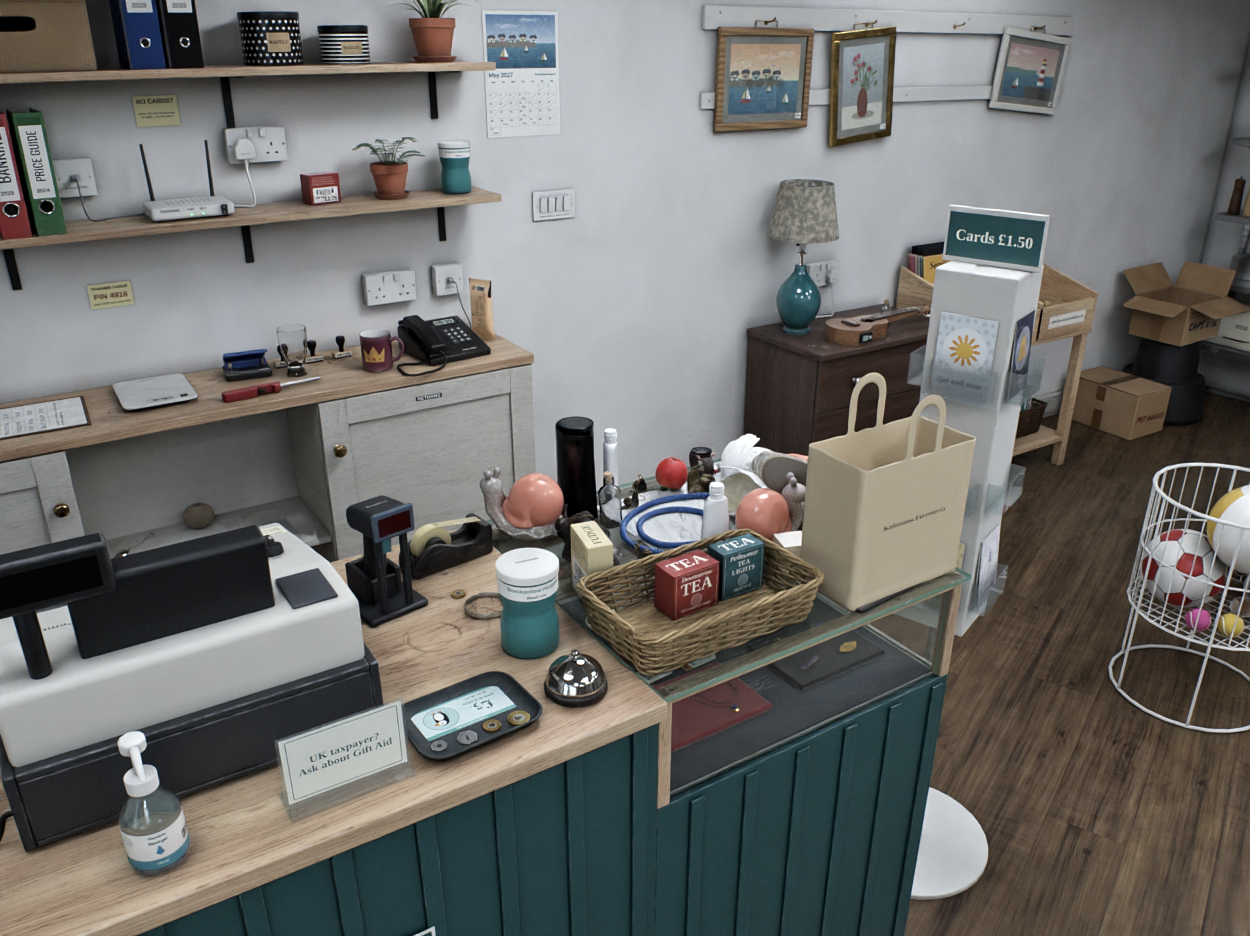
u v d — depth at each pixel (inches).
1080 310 160.06
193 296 102.35
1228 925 83.13
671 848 58.00
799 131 138.17
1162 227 196.07
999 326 69.22
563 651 56.50
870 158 147.13
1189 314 182.51
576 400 133.15
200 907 40.86
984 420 72.07
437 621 59.27
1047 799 97.29
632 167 125.61
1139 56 173.83
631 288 131.82
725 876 61.97
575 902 54.61
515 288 122.45
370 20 102.53
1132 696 112.55
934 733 69.48
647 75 122.29
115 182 94.87
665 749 54.67
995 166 162.83
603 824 54.00
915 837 73.17
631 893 57.25
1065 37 161.54
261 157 100.05
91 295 96.98
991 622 126.79
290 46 93.29
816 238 133.11
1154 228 194.62
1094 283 189.63
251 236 103.46
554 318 126.95
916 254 156.33
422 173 111.14
